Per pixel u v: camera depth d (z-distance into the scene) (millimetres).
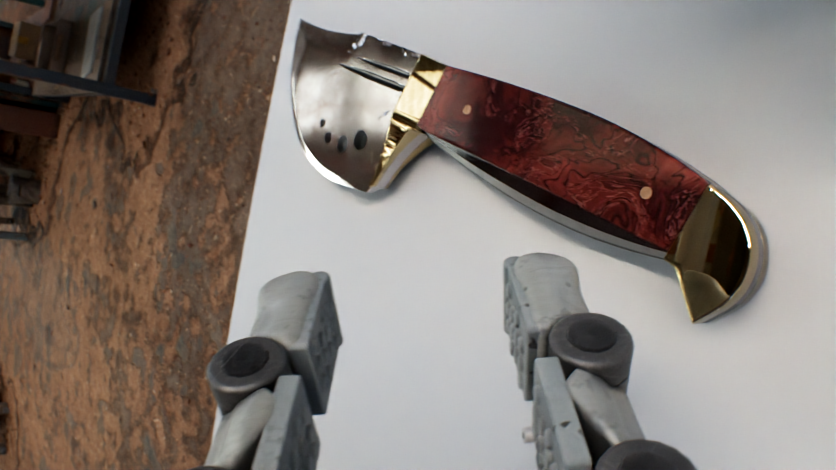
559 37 182
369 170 225
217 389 87
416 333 215
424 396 209
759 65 138
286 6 1674
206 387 1820
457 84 186
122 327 2423
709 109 147
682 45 153
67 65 2652
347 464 236
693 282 129
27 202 3851
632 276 158
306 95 261
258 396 85
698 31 150
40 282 3669
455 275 204
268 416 82
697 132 149
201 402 1838
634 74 163
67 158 3398
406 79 213
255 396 85
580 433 74
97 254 2765
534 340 94
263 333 98
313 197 269
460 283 202
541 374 84
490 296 192
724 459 136
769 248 134
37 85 3191
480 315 195
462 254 202
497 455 184
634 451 70
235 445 77
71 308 3047
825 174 126
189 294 1960
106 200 2731
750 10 140
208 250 1883
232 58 1890
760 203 136
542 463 86
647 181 139
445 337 205
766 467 129
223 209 1831
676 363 147
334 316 115
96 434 2602
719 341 140
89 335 2767
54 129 3589
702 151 147
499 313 189
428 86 196
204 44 2067
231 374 88
